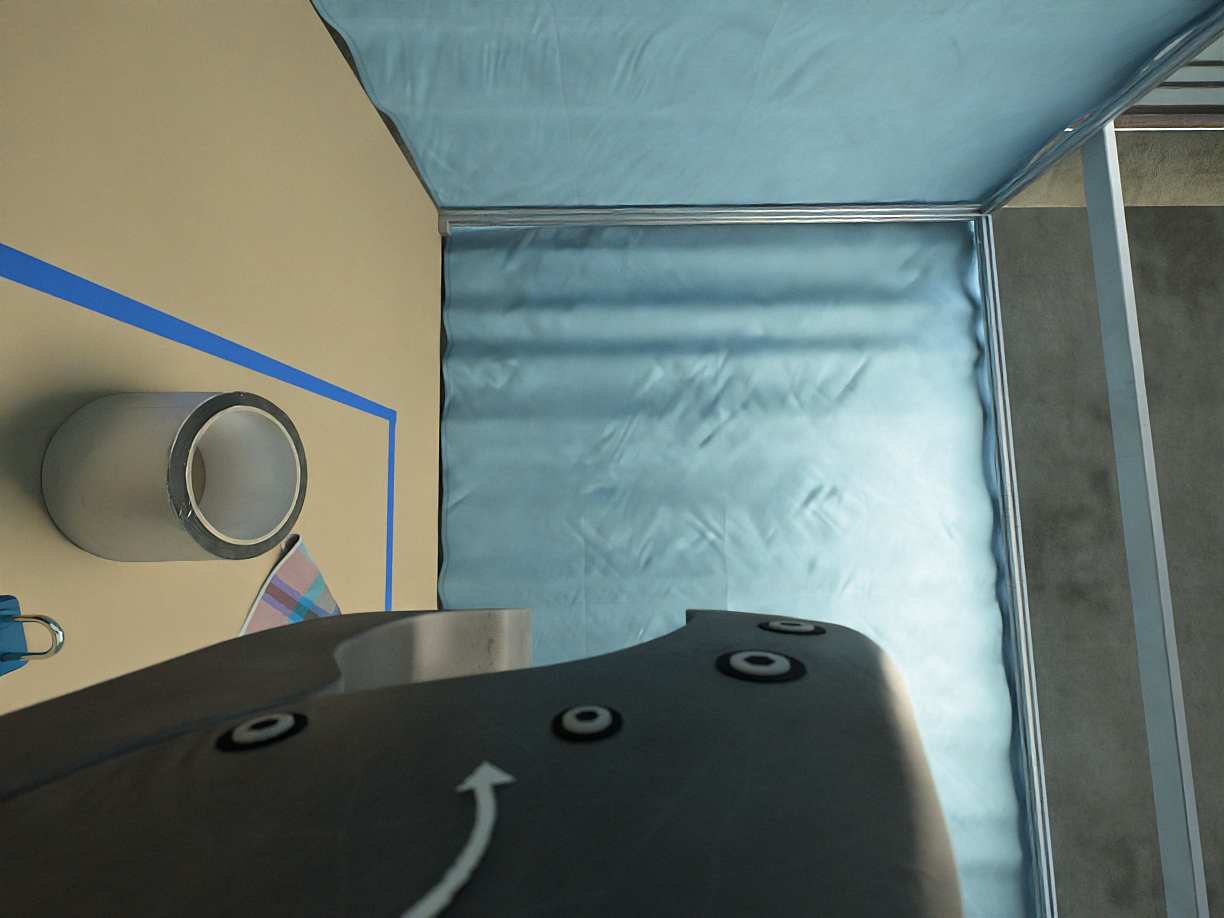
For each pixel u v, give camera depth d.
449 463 0.838
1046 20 0.538
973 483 0.857
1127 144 0.956
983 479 0.859
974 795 0.802
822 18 0.528
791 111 0.661
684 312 0.859
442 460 0.836
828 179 0.799
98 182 0.284
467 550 0.834
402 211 0.697
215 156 0.369
